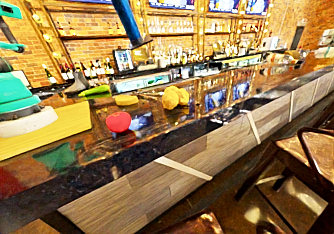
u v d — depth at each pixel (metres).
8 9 0.442
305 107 1.986
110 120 0.280
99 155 0.242
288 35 6.394
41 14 2.065
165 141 0.300
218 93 0.519
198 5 3.048
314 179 0.472
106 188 0.556
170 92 0.376
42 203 0.207
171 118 0.354
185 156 0.780
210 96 0.495
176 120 0.339
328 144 0.580
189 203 1.018
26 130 0.343
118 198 0.621
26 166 0.237
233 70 1.072
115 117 0.286
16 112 0.338
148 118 0.373
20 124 0.331
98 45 2.607
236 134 1.042
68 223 0.513
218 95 0.495
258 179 0.772
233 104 0.396
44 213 0.215
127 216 0.717
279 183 0.957
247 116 1.008
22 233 0.961
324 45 7.001
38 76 2.333
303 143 0.462
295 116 1.879
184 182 0.906
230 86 0.599
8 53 2.049
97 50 2.632
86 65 2.636
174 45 3.462
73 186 0.223
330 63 0.843
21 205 0.192
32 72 2.273
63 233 0.520
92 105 0.576
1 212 0.181
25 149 0.281
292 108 1.612
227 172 1.238
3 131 0.322
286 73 0.718
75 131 0.332
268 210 0.913
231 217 0.900
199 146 0.818
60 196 0.218
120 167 0.261
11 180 0.209
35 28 1.893
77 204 0.511
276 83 0.554
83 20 2.347
